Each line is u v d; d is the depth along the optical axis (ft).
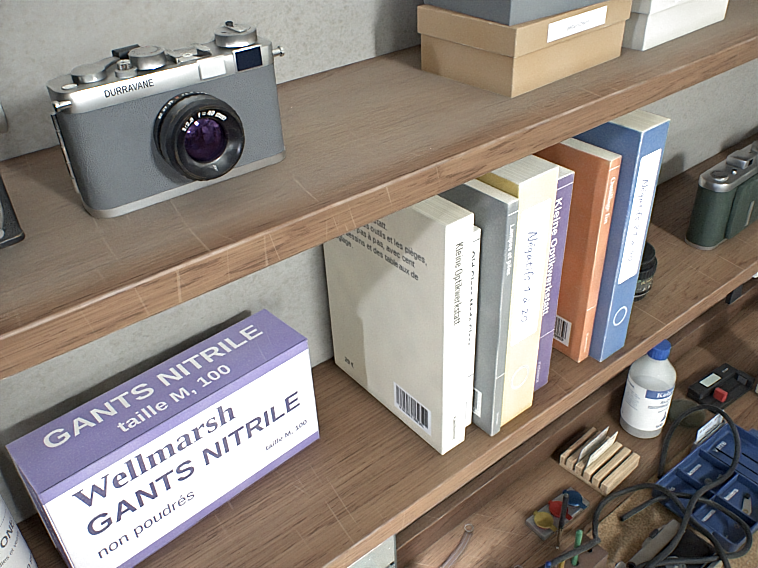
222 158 1.262
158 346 1.957
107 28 1.516
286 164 1.411
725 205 2.774
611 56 1.869
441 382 1.884
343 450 2.072
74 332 1.047
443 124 1.551
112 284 1.076
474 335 1.940
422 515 3.327
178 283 1.125
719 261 2.813
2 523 1.600
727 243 2.922
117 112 1.175
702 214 2.818
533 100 1.650
